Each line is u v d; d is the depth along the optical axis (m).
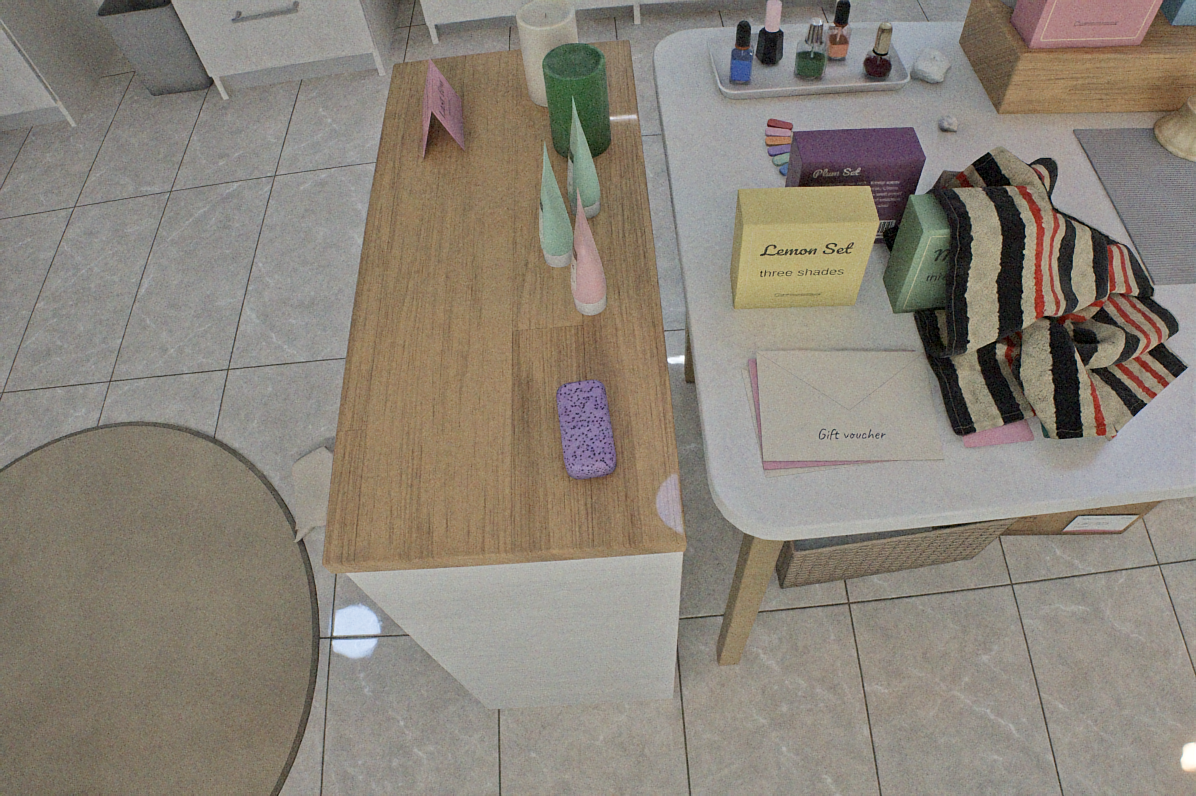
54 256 1.946
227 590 1.461
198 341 1.767
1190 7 0.855
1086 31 0.838
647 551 0.705
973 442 0.708
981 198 0.692
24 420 1.689
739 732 1.299
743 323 0.790
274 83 2.233
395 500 0.726
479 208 0.900
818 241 0.713
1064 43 0.852
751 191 0.715
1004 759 1.243
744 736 1.296
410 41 2.283
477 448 0.749
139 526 1.536
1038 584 1.388
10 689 1.373
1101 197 0.856
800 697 1.322
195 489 1.572
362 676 1.376
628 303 0.822
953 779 1.235
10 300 1.880
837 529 0.690
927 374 0.747
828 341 0.775
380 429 0.764
